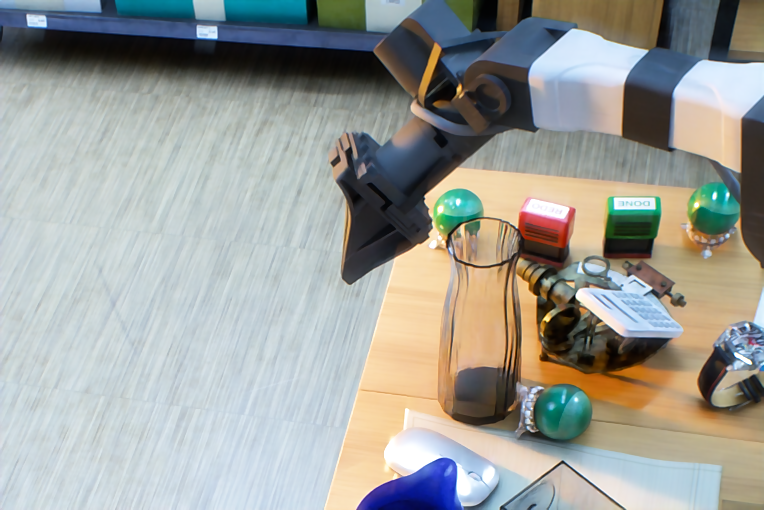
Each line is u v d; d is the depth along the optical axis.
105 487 2.476
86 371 2.653
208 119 3.074
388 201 1.163
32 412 2.605
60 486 2.490
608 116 1.005
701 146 0.963
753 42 2.643
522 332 1.386
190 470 2.478
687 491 1.246
